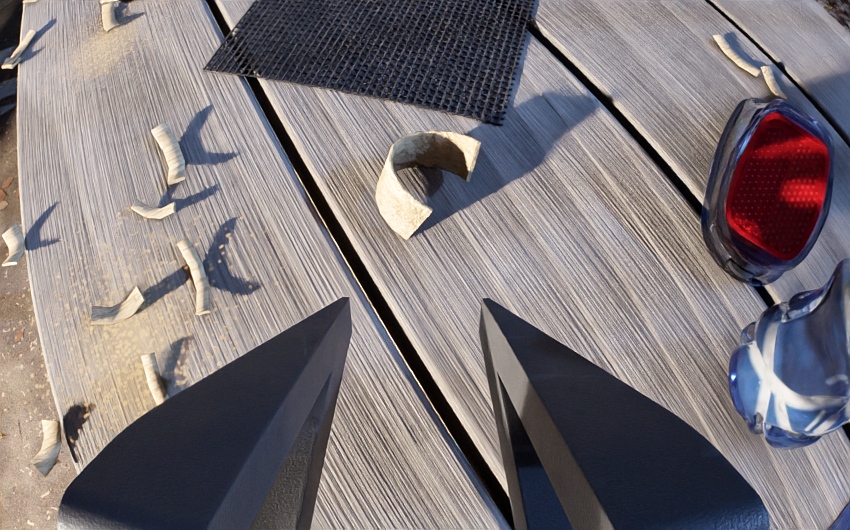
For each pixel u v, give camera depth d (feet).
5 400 2.945
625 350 0.521
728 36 0.758
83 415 0.474
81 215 0.582
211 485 0.180
